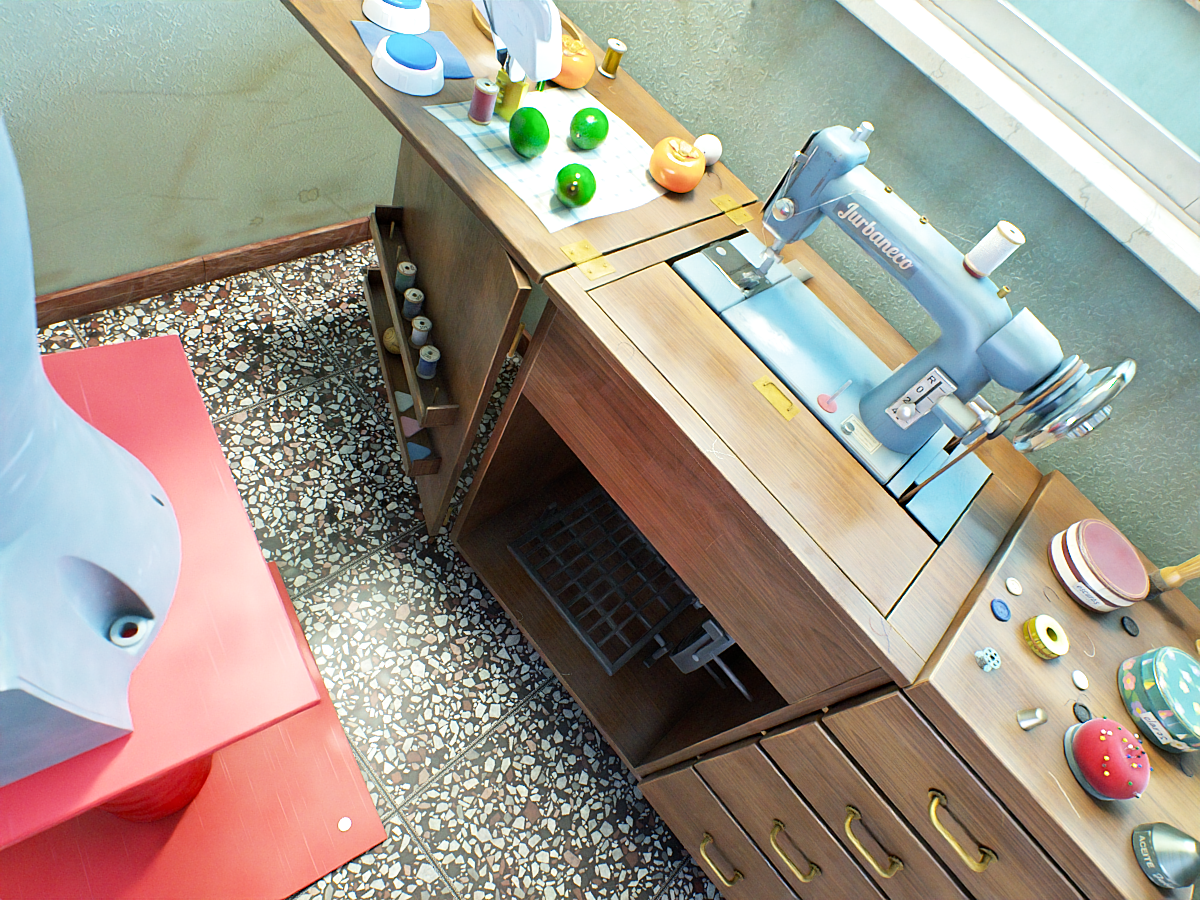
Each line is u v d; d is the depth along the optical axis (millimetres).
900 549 720
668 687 1278
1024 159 789
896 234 697
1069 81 825
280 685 442
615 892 1127
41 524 318
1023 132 777
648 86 1126
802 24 919
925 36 809
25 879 859
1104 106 812
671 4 1035
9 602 297
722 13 988
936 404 704
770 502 686
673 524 807
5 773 347
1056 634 689
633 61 1125
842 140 702
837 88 925
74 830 904
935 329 976
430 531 1239
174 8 1020
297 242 1553
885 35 831
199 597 451
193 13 1044
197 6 1040
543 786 1175
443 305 1020
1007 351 666
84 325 1307
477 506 1194
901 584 693
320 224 1573
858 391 833
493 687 1234
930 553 735
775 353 812
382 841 1043
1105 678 704
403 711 1156
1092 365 857
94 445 380
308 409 1394
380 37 869
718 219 938
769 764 850
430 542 1339
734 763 905
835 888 869
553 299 746
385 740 1121
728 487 686
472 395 938
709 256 869
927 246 688
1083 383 651
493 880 1071
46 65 963
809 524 690
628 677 1259
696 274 838
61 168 1088
